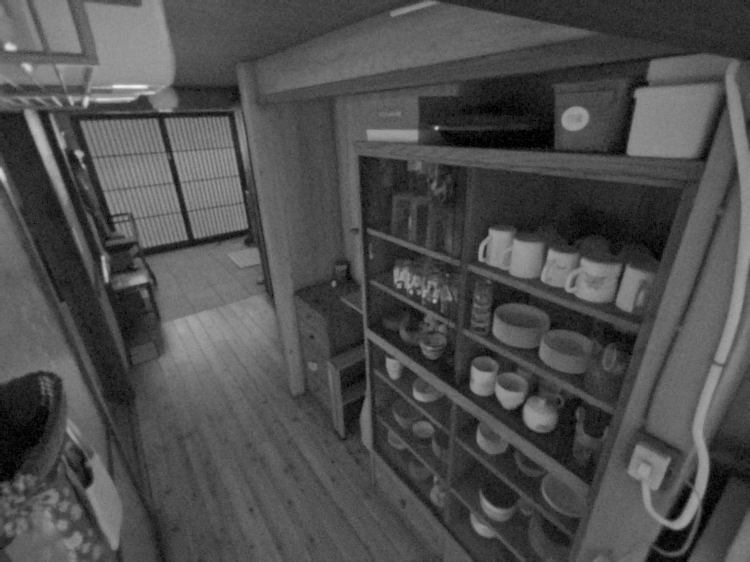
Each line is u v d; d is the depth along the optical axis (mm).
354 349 2118
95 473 746
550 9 194
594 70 996
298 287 2292
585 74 1016
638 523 731
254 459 2100
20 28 185
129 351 3136
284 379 2736
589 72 1007
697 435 594
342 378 2193
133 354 3095
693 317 565
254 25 1072
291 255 2192
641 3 189
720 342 541
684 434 619
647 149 588
